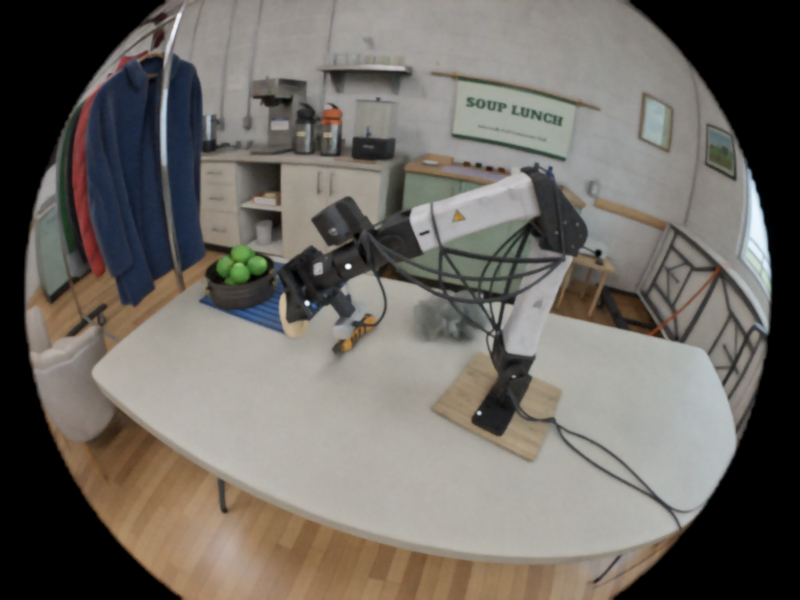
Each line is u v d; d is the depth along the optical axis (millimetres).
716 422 542
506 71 2079
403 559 908
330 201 2233
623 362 793
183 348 690
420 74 2259
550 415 620
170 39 532
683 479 424
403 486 484
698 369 759
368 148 2204
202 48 2414
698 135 1695
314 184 2200
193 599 502
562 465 520
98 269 742
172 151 857
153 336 704
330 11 2074
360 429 579
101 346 844
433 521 430
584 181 2323
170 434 485
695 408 611
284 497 438
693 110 1588
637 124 1934
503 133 2304
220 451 486
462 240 2267
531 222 499
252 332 779
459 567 880
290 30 2233
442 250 476
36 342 725
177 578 579
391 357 760
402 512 442
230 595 629
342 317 587
